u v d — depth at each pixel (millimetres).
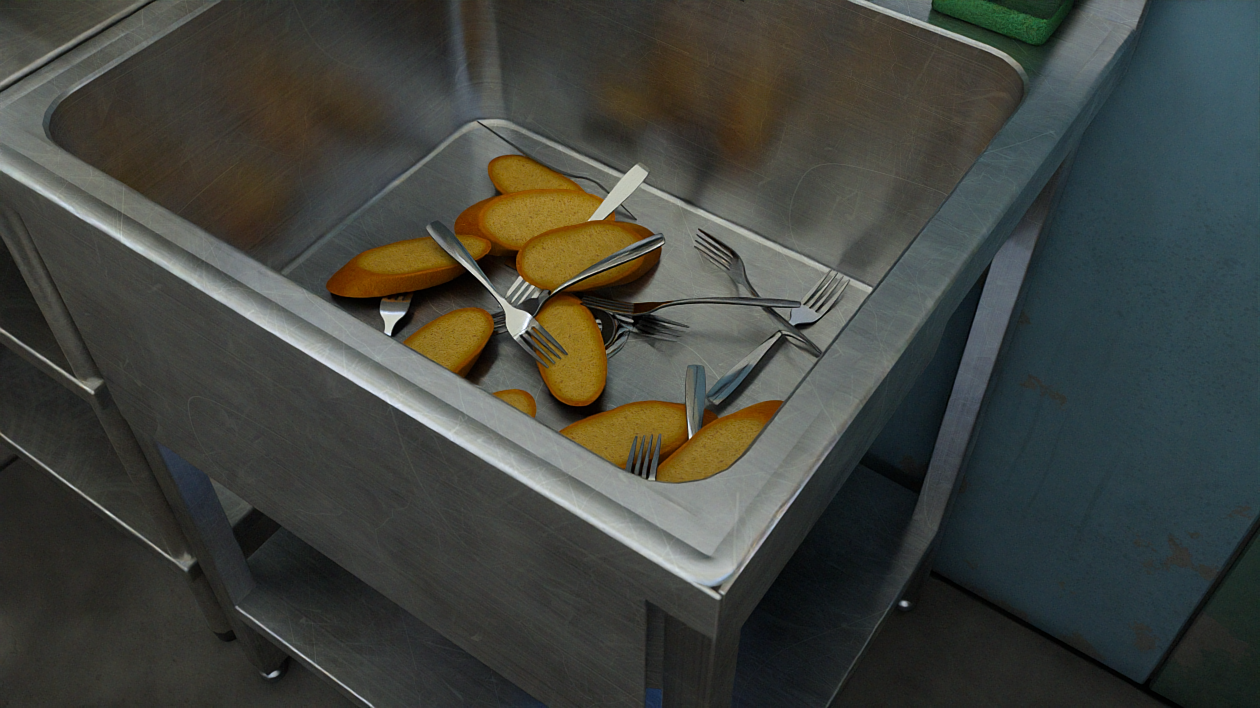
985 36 945
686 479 976
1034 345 1264
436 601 902
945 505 1390
